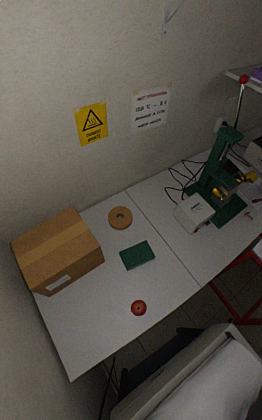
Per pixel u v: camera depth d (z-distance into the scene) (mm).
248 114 1313
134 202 1057
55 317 727
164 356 1141
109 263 868
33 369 495
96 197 1020
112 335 702
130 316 746
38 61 418
